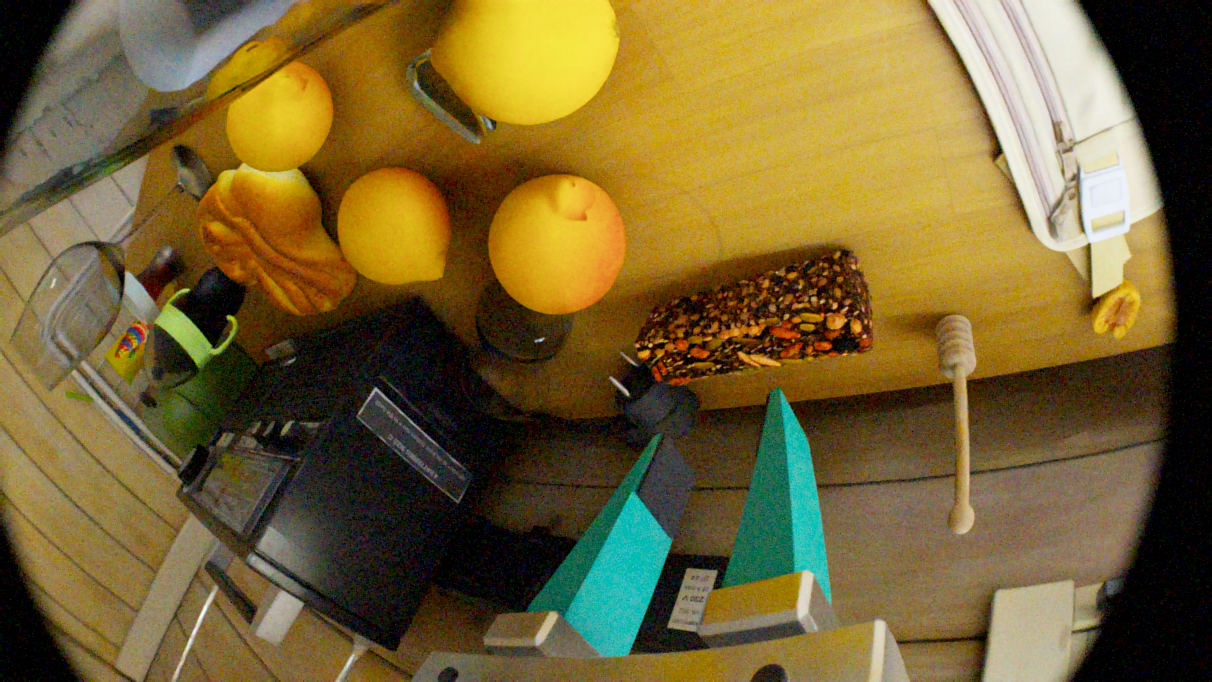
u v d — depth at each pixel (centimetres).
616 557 15.1
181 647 69.2
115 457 79.6
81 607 63.4
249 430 42.2
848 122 18.1
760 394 32.1
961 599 22.9
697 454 44.2
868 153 18.7
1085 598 15.7
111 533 74.9
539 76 15.6
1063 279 17.3
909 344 24.6
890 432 34.4
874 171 19.1
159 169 39.7
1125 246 13.9
